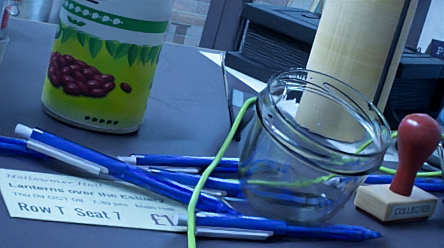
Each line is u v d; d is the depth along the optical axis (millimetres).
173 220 472
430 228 592
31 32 834
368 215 581
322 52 744
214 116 720
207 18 2719
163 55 891
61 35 593
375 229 562
